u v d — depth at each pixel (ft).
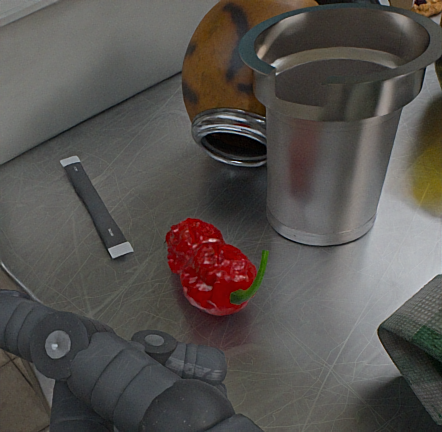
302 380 0.724
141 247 0.969
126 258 0.960
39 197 1.145
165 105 1.277
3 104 1.161
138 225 1.010
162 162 1.125
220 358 0.537
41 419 4.405
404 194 0.905
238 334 0.798
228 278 0.747
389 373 0.699
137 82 1.308
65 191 1.137
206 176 1.060
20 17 1.036
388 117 0.696
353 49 0.793
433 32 0.660
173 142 1.165
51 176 1.187
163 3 1.205
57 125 1.267
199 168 1.082
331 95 0.656
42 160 1.239
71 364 0.416
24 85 1.158
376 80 0.613
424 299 0.603
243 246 0.912
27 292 0.967
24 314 0.453
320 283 0.823
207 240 0.817
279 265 0.866
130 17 1.185
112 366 0.398
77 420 0.434
